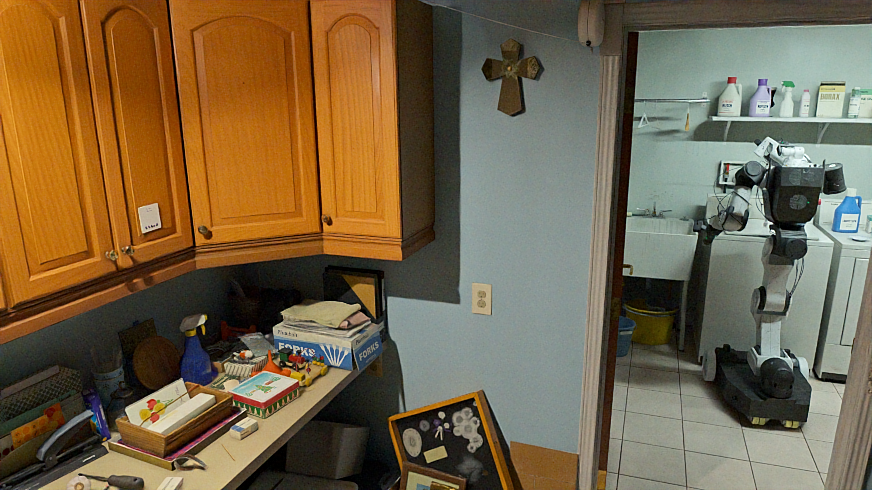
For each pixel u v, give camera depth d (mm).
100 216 1511
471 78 2028
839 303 3486
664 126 4326
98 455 1612
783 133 4059
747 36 3992
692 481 2729
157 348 2012
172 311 2210
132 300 2028
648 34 4211
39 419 1540
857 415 1836
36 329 1376
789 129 4040
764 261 3261
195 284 2315
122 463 1588
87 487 1448
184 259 1832
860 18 1595
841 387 3566
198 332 2351
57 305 1433
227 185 1848
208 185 1832
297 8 1812
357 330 2162
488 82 2011
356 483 2432
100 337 1913
